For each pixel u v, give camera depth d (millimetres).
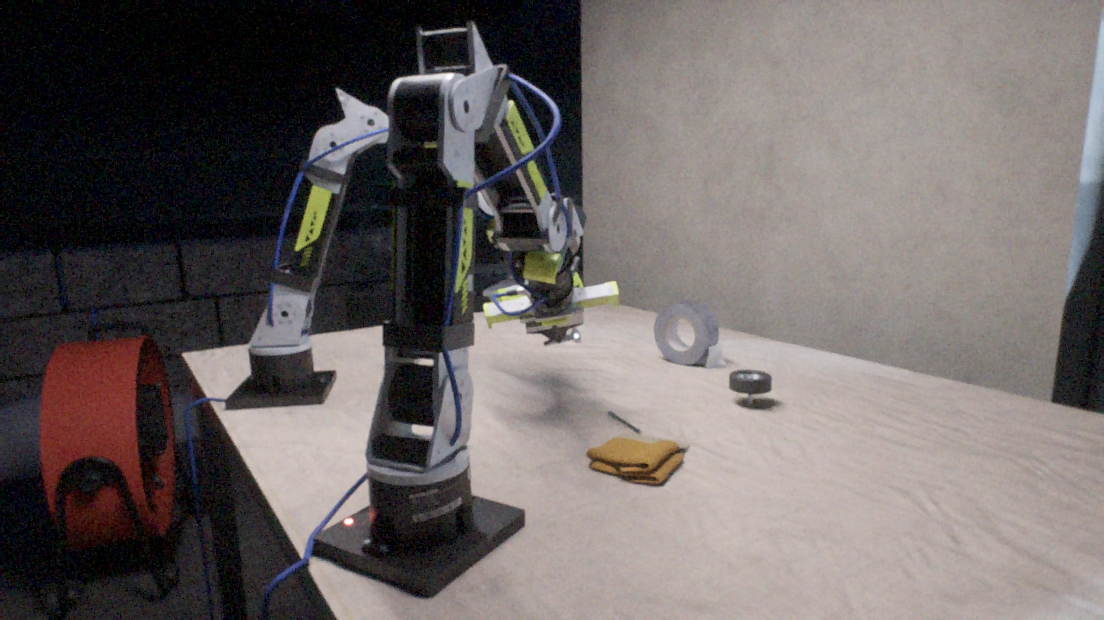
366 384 1157
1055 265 1135
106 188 4438
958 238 1255
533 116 726
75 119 5104
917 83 1281
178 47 6789
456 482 623
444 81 605
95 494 1981
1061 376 1173
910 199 1318
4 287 3366
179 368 3839
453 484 621
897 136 1324
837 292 1472
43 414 1946
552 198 845
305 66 7161
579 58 10060
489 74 659
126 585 2205
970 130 1216
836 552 625
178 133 5289
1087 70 1068
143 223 4212
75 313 3557
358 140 991
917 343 1342
